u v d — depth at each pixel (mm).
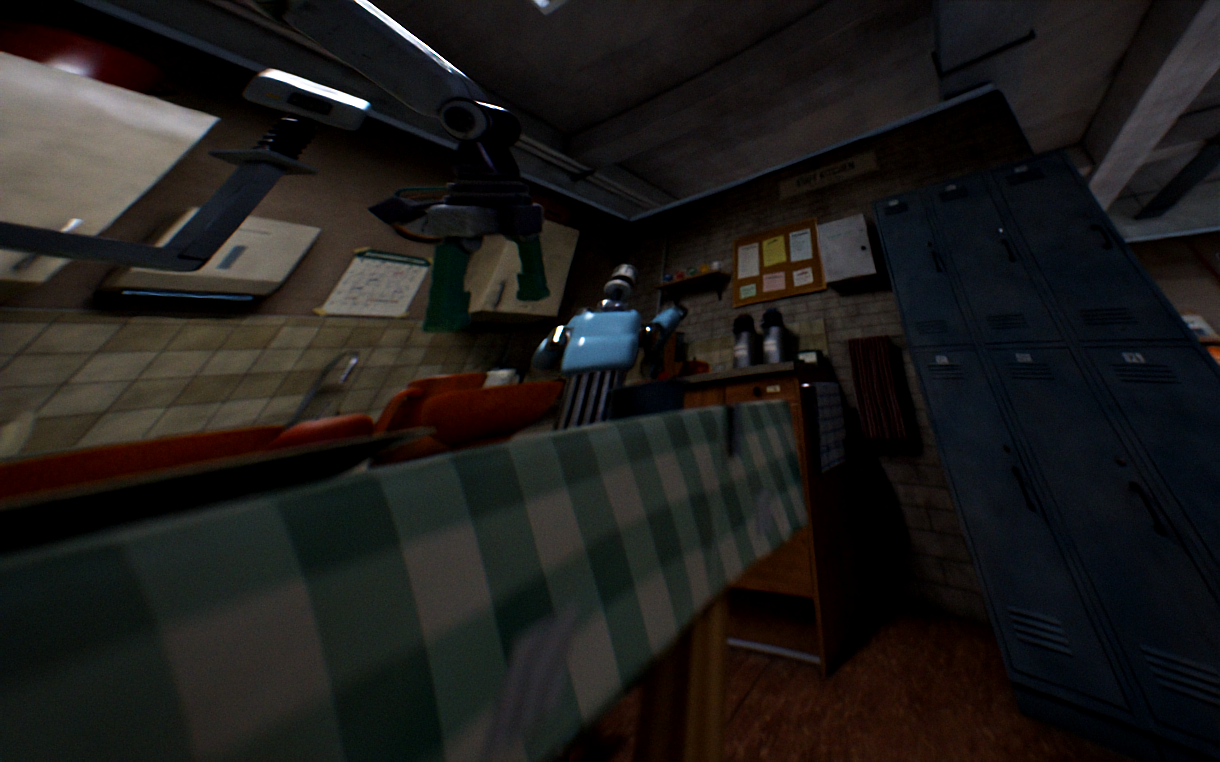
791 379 1852
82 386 1782
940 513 1888
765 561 1641
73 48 1801
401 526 204
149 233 1947
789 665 1524
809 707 1354
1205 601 1272
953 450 1578
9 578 151
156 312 1902
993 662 1536
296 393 2083
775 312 2408
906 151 2705
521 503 242
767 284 2791
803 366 1935
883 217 2095
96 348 1812
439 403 439
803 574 1567
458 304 419
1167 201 5093
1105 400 1460
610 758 1304
